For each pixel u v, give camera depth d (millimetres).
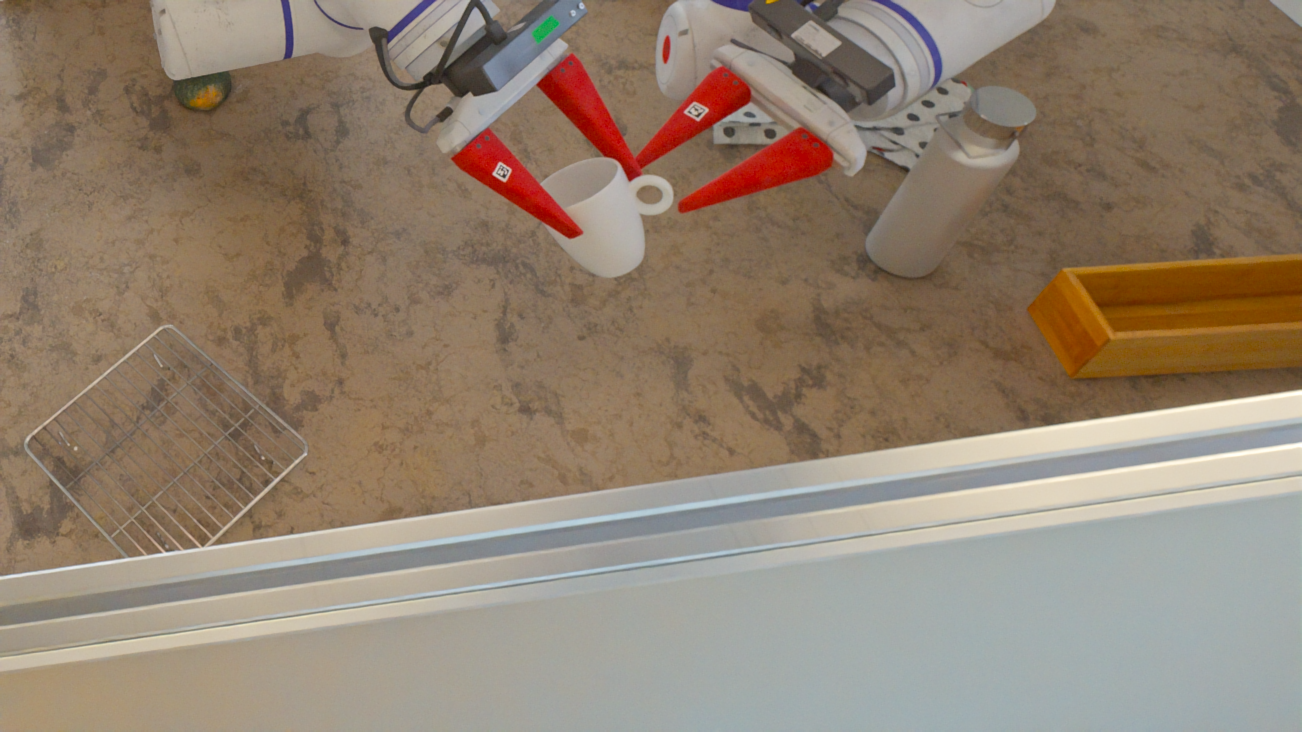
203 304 1252
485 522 422
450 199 1299
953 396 1072
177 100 1459
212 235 1312
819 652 482
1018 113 1000
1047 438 415
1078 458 414
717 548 405
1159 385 1053
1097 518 395
